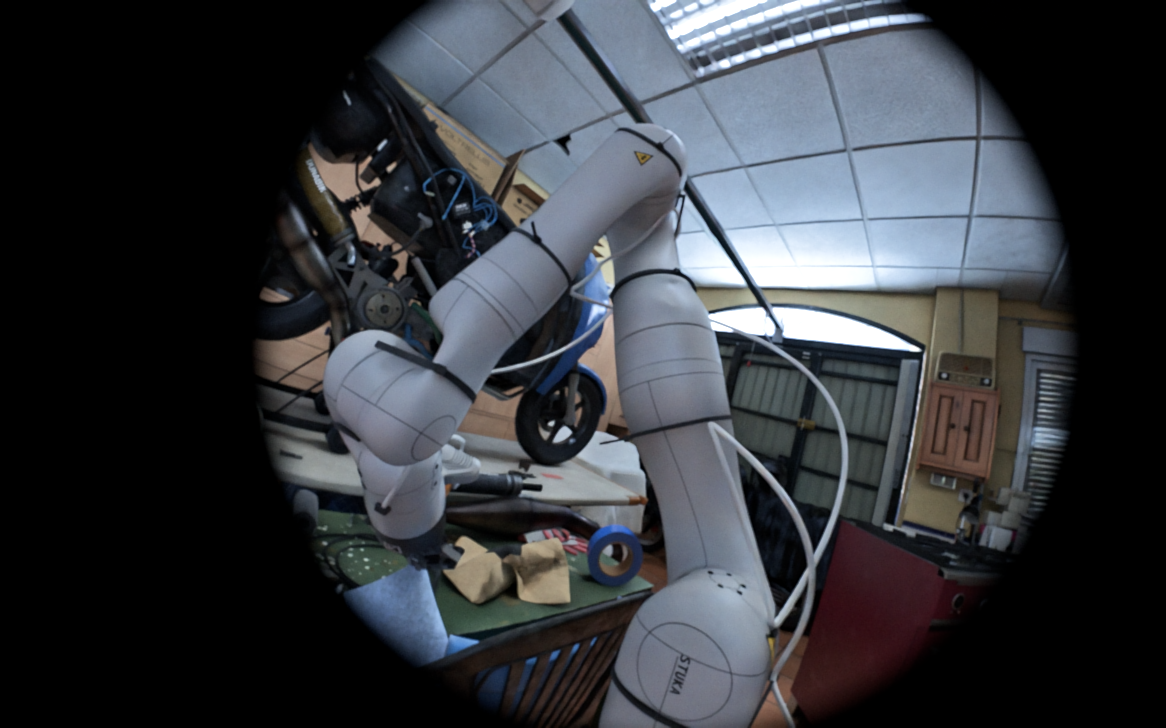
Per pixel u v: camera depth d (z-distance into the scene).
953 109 1.303
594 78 1.767
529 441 1.503
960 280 2.434
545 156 2.559
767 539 2.263
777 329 3.411
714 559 0.267
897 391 2.661
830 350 3.096
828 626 1.335
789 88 1.516
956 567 0.946
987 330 2.329
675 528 0.282
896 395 2.685
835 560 1.471
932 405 2.216
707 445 0.269
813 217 2.349
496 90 2.008
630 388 0.277
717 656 0.181
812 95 1.511
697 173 2.294
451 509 0.766
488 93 2.047
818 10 1.213
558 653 0.458
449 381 0.235
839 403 2.938
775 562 2.152
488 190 2.286
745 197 2.373
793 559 2.106
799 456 2.939
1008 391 2.237
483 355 0.260
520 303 0.276
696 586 0.215
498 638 0.379
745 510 0.277
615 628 0.533
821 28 1.282
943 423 2.146
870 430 2.742
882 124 1.523
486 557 0.646
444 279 1.058
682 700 0.177
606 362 3.274
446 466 0.367
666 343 0.275
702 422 0.256
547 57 1.697
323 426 0.808
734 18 1.358
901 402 2.620
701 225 2.879
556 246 0.292
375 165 0.912
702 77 1.604
